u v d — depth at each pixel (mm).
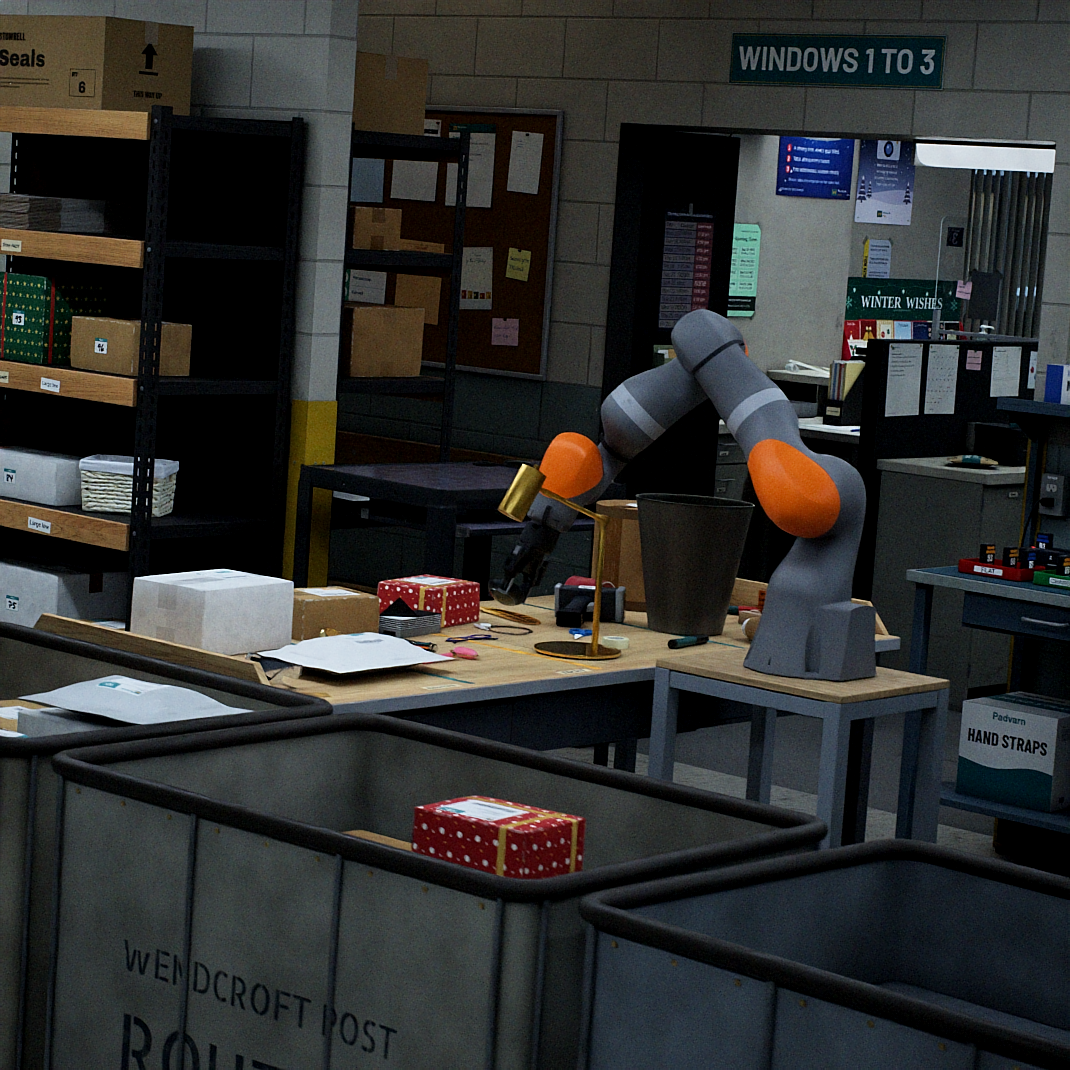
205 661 5320
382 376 8138
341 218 7739
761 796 6135
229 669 5275
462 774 4739
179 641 5677
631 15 9199
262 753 4708
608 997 3653
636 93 9197
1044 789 7764
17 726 4992
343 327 8058
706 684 5783
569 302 9427
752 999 3485
